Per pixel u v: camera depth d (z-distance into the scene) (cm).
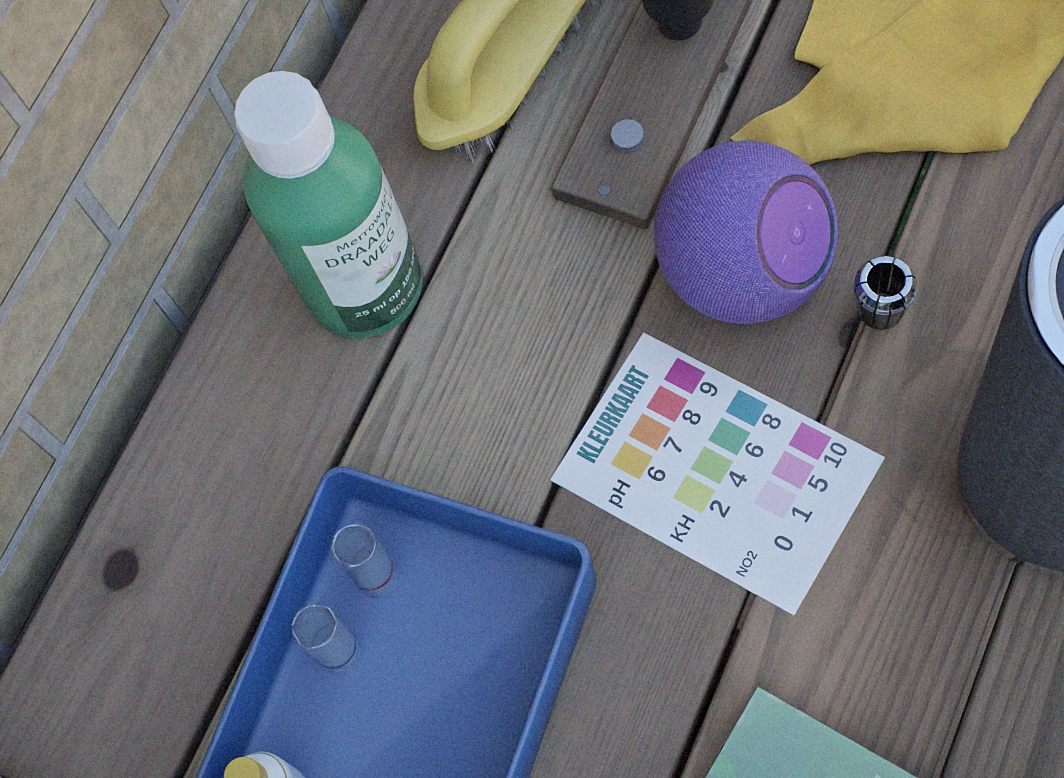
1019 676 86.7
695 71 100.2
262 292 99.6
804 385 93.7
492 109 98.2
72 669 92.4
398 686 89.7
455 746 88.2
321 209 84.5
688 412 93.7
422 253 99.4
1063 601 87.8
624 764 87.3
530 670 89.2
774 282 89.3
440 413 95.5
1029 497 79.1
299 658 90.8
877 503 90.8
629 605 90.3
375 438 95.4
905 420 92.3
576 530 92.1
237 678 86.1
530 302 97.4
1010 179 96.9
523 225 99.3
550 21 100.0
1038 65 97.0
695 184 89.8
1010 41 98.4
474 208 100.1
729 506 91.5
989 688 86.6
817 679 87.8
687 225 89.5
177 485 95.7
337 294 91.7
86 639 93.0
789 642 88.6
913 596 88.8
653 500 92.1
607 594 90.6
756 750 85.2
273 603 87.3
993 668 87.0
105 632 93.0
